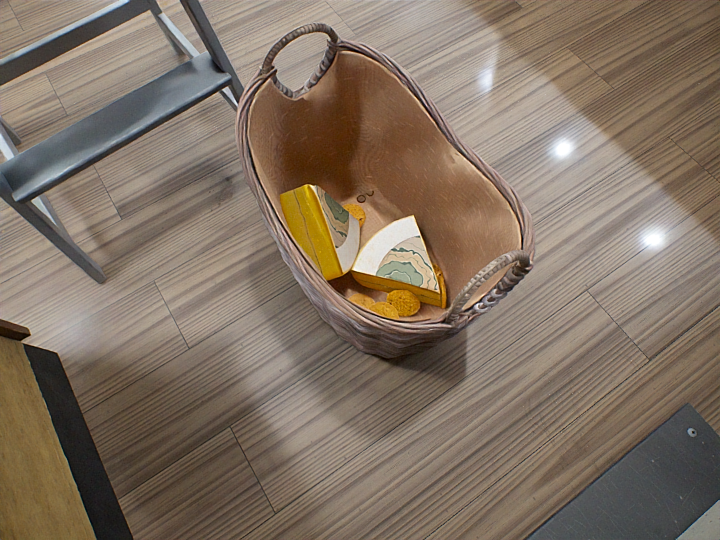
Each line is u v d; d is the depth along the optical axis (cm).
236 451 81.2
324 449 81.2
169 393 85.1
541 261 94.5
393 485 78.9
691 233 96.6
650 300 91.1
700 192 100.3
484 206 66.2
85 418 83.6
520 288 92.3
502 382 85.3
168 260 95.3
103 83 113.6
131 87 113.1
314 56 116.4
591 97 110.5
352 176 93.2
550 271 93.6
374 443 81.5
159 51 117.5
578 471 79.5
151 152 105.7
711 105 109.3
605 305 90.8
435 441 81.5
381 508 77.6
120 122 73.3
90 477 74.9
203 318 90.5
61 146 71.6
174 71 77.2
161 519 77.3
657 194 100.2
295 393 84.9
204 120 109.0
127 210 99.9
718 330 88.7
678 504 76.4
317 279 56.8
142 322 90.3
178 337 89.1
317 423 82.9
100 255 95.9
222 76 76.7
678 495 76.9
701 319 89.5
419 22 120.5
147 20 121.7
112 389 85.5
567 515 75.9
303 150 80.8
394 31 119.4
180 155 105.3
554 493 78.2
